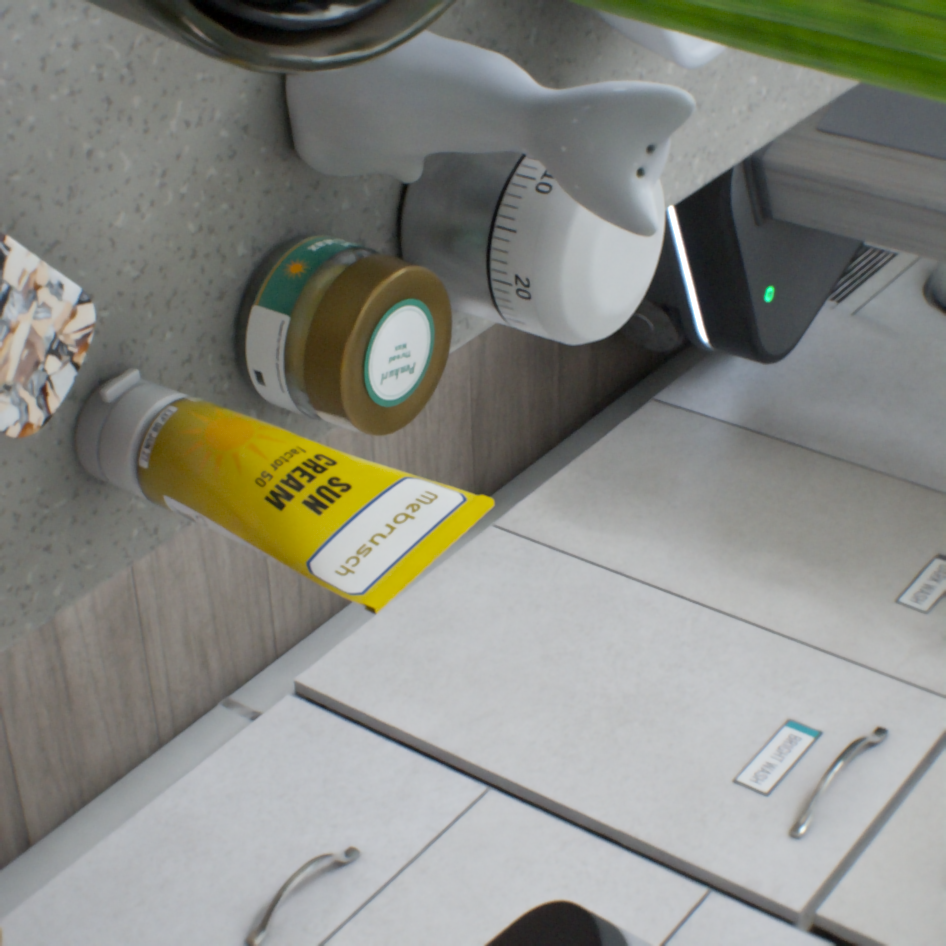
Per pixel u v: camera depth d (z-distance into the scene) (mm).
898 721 1950
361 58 335
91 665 1932
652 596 2154
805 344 2648
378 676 2048
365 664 2066
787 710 1973
